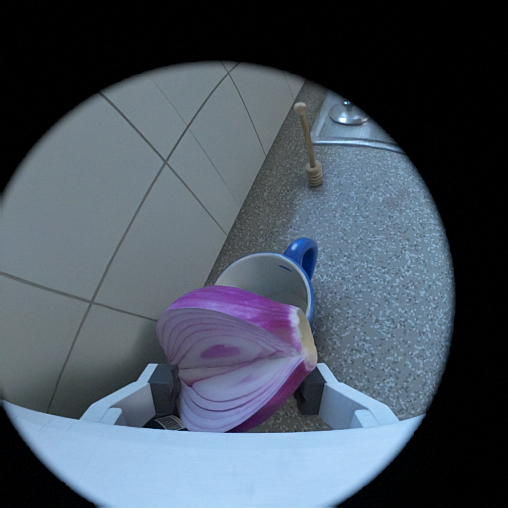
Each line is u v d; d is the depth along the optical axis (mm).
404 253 189
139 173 174
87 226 157
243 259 169
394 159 215
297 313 78
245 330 77
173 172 200
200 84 182
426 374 153
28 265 132
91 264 169
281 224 268
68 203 140
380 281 195
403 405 157
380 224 208
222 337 84
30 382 154
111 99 131
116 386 232
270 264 173
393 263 193
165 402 91
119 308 205
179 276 255
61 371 175
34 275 137
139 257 204
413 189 197
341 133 259
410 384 159
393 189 209
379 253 202
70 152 128
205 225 261
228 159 253
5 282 123
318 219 246
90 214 155
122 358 227
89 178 145
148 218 197
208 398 88
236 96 223
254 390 76
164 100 163
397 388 163
